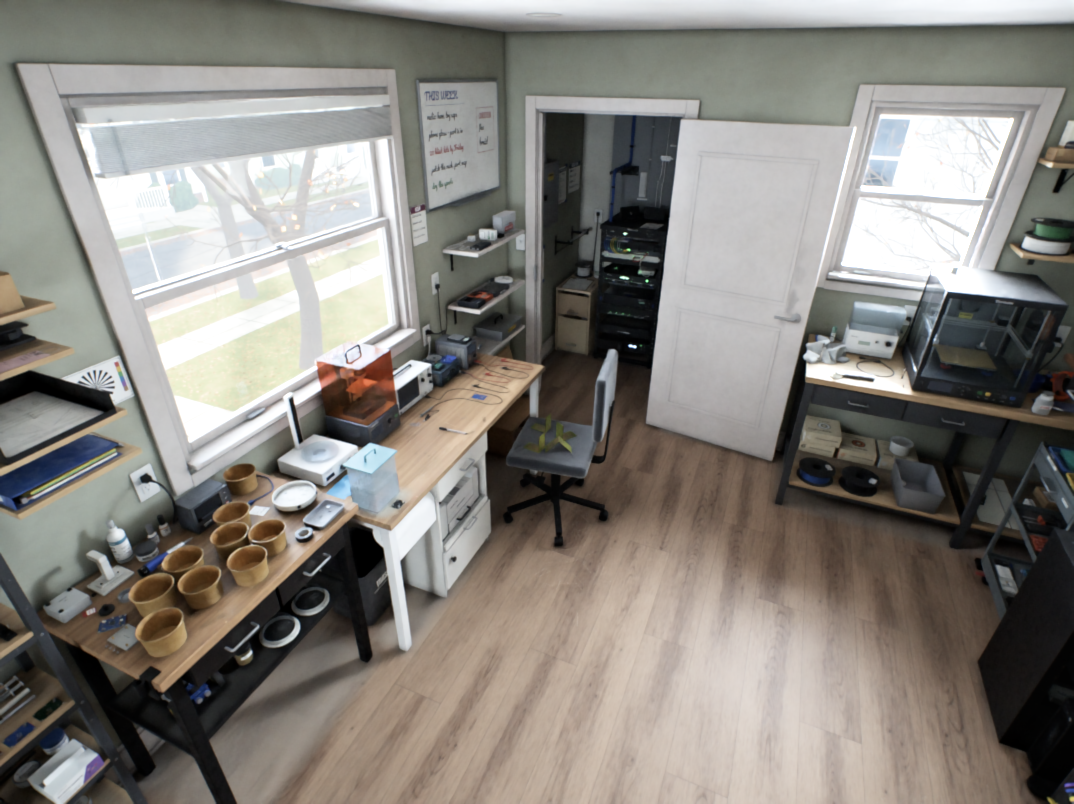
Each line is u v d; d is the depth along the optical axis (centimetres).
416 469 249.4
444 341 330.5
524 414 394.5
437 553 271.3
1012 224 295.0
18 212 149.3
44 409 149.5
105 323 174.2
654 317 485.2
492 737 225.2
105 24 158.6
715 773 214.4
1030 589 226.2
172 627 166.0
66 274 162.1
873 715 234.4
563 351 537.4
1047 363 307.3
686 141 331.5
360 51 246.4
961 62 275.5
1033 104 272.0
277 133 212.9
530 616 275.4
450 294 354.2
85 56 155.8
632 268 494.7
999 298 261.1
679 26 294.9
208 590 170.9
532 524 331.3
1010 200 289.8
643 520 335.2
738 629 270.1
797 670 251.8
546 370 502.7
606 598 285.2
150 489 197.8
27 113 146.9
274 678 246.2
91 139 158.5
